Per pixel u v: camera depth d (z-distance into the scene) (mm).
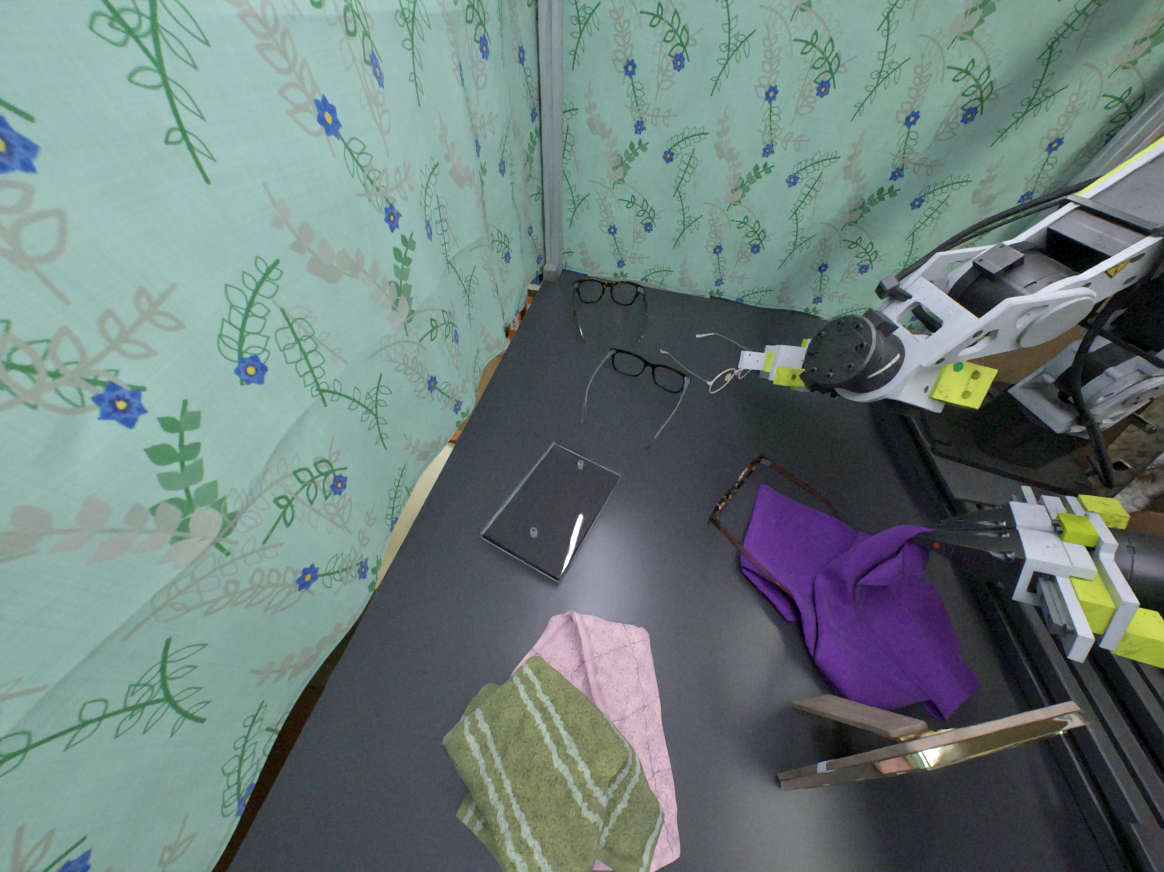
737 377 616
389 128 266
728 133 562
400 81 281
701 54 508
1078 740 312
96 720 167
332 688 299
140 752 187
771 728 315
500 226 517
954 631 375
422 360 368
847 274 704
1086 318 372
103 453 145
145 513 162
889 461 532
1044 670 343
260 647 242
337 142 226
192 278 175
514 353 589
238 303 197
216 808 232
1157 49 447
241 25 169
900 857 274
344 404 287
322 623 290
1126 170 242
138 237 154
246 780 253
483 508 414
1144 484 1309
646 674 304
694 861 261
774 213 641
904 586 406
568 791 225
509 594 360
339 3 210
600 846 243
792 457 516
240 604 218
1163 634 210
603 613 358
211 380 189
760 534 427
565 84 552
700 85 531
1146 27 435
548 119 561
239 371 204
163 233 161
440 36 306
